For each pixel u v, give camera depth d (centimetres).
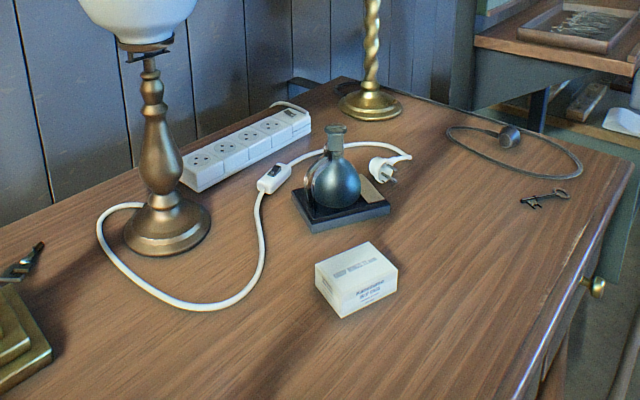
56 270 54.8
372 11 87.6
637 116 144.6
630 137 135.7
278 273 53.5
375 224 61.1
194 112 99.2
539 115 142.2
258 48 108.9
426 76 173.2
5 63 71.0
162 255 56.0
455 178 70.4
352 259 51.5
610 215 63.6
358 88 104.1
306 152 78.7
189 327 47.0
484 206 63.9
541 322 46.9
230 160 71.8
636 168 137.4
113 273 54.1
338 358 43.4
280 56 114.7
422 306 48.7
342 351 44.1
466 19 93.1
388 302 49.3
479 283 51.3
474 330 45.8
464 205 64.2
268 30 110.1
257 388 40.9
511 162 74.1
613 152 140.7
